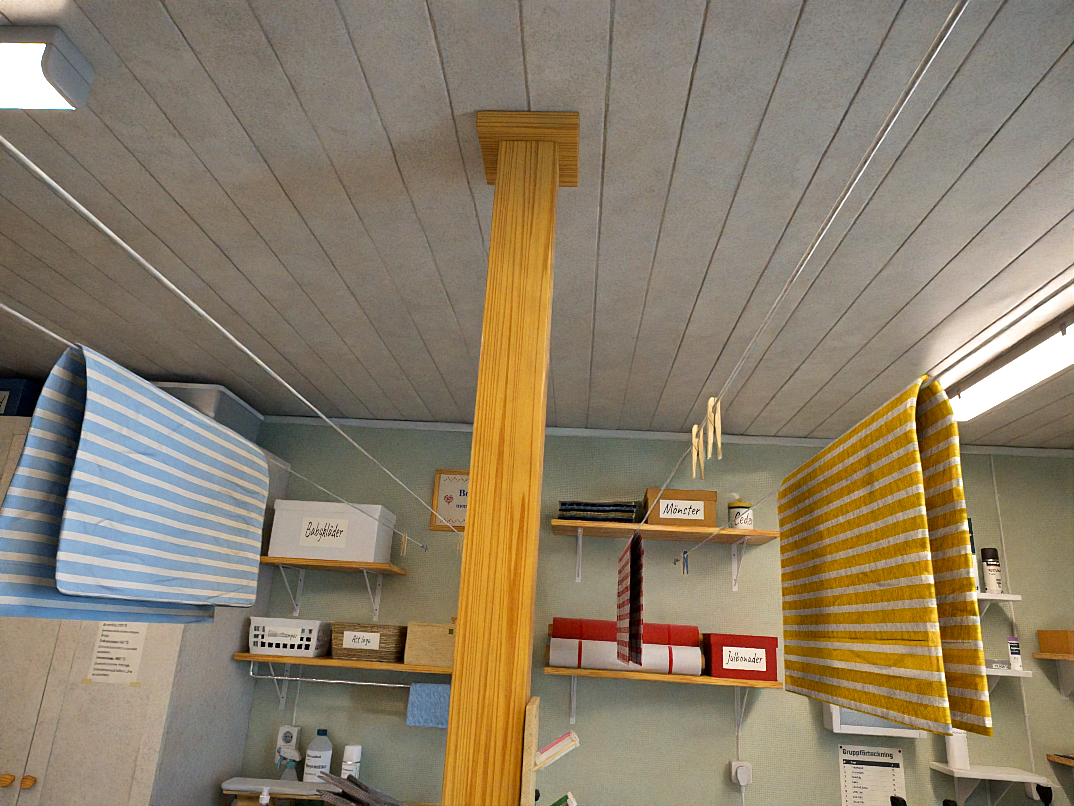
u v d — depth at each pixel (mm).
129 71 1100
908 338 1861
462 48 1015
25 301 1972
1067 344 1671
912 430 741
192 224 1524
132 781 2022
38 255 1703
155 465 915
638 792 2461
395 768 2523
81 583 772
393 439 2888
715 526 2481
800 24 942
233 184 1372
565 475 2808
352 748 2443
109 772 2033
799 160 1206
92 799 2014
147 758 2031
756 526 2711
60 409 818
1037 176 1210
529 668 949
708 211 1366
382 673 2620
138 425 876
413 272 1674
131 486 870
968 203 1292
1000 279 1544
